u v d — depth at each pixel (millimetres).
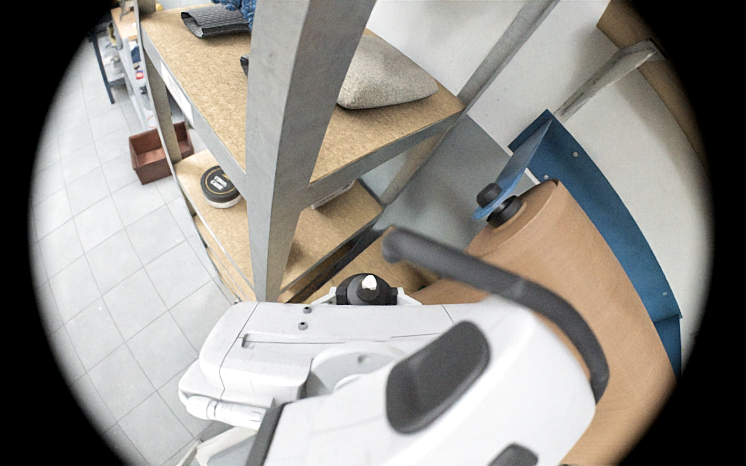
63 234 921
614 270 161
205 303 1179
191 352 1036
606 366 53
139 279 1069
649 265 318
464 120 450
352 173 252
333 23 81
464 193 535
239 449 746
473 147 467
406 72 299
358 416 56
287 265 517
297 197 192
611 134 290
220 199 480
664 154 240
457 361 53
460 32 360
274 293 441
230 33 263
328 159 218
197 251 1283
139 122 1457
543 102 341
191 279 1202
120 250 1077
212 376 105
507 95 374
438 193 581
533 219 166
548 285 169
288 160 141
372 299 190
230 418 90
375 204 692
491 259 190
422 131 317
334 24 81
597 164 327
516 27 288
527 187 434
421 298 280
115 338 880
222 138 185
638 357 146
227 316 149
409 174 580
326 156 218
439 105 362
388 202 676
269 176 148
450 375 51
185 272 1203
